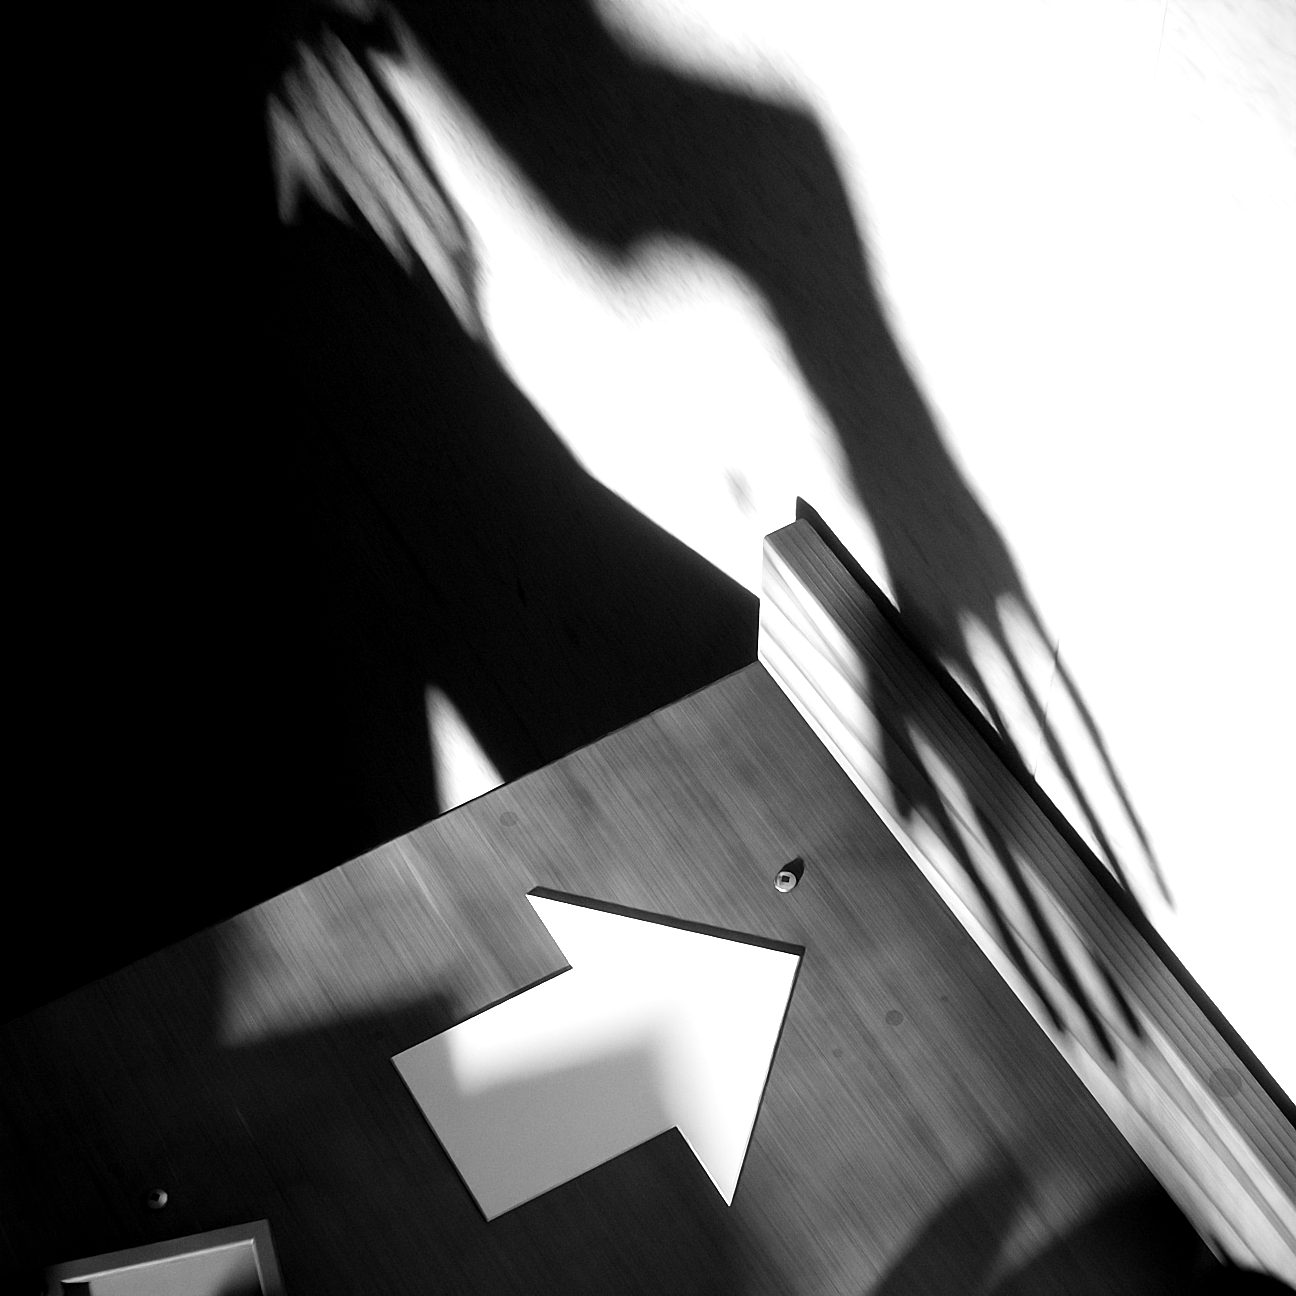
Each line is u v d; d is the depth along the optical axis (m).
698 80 0.909
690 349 1.015
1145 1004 0.851
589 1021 0.930
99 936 2.005
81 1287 0.847
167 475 2.018
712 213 0.945
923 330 0.841
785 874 0.963
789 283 0.913
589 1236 0.883
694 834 0.976
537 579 1.304
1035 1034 0.925
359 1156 0.901
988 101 0.746
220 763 2.097
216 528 1.936
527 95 1.053
